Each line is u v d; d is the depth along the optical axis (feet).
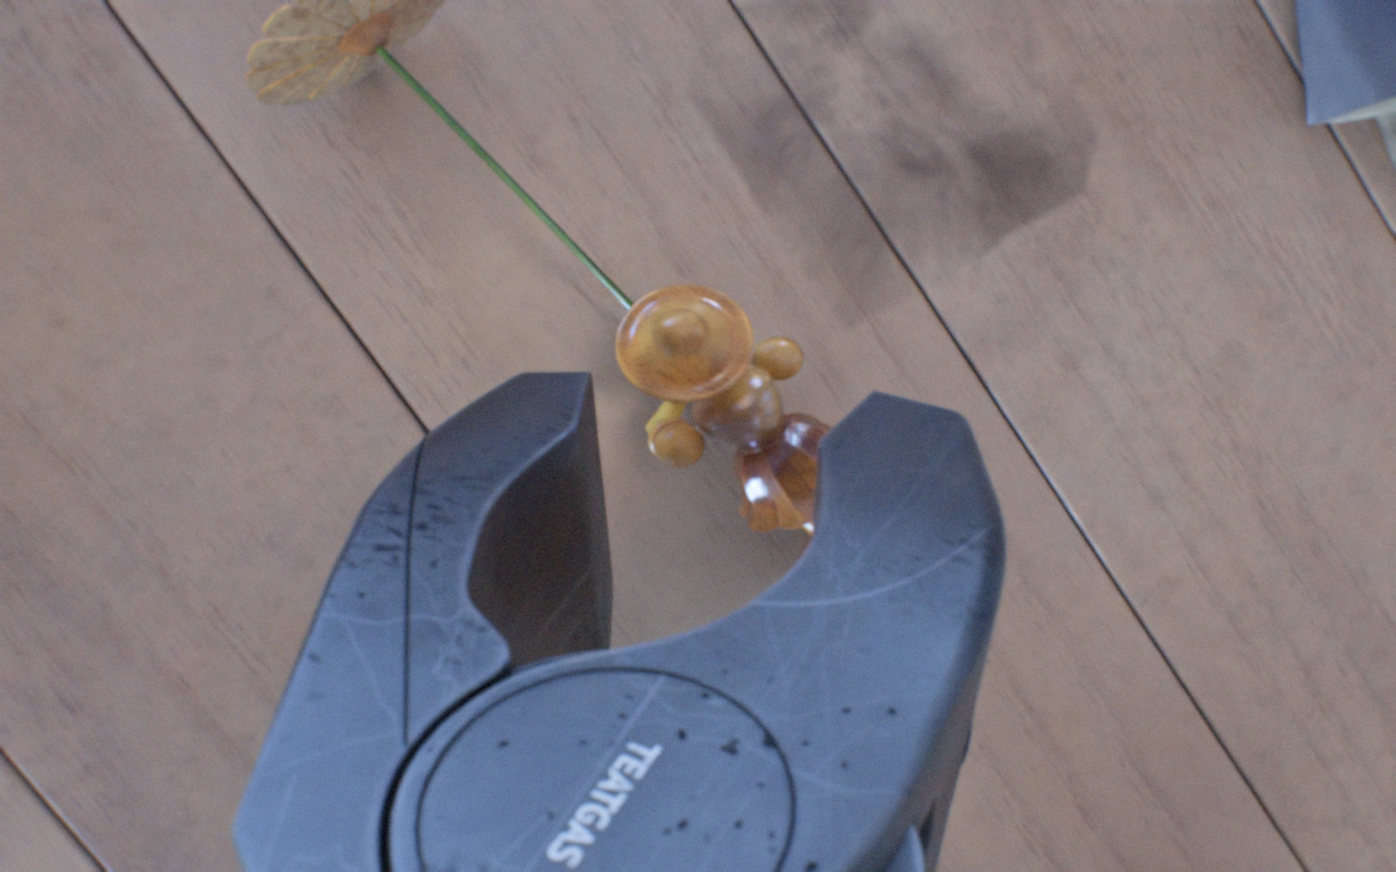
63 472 0.845
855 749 0.400
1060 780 0.998
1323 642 1.037
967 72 0.951
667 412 0.831
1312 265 1.016
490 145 0.887
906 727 0.408
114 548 0.854
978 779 0.985
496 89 0.886
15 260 0.832
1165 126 0.985
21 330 0.835
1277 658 1.030
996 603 0.469
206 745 0.872
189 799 0.872
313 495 0.877
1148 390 0.994
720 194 0.920
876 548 0.488
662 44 0.906
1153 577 1.004
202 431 0.860
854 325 0.945
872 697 0.419
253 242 0.860
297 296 0.868
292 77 0.780
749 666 0.431
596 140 0.901
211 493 0.864
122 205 0.843
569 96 0.896
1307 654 1.035
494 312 0.894
